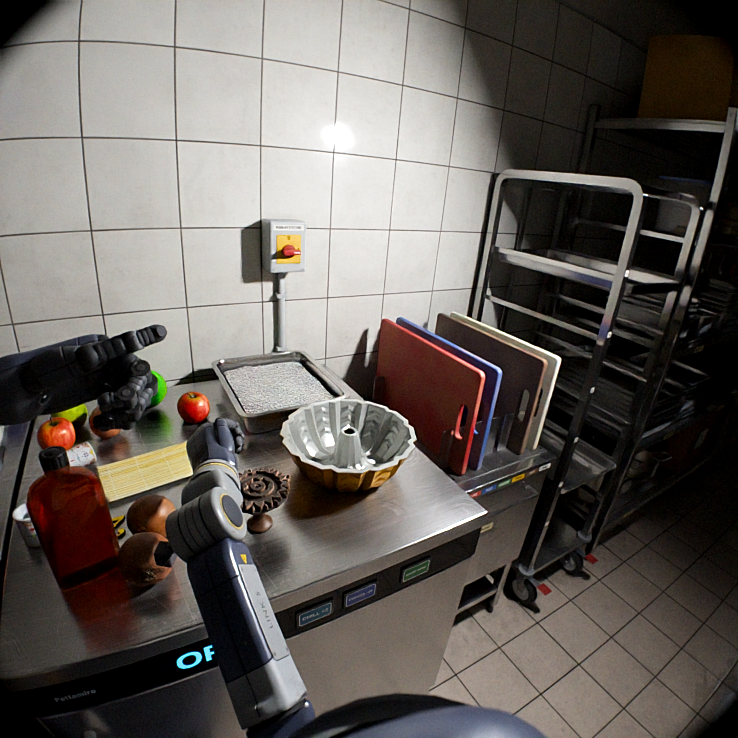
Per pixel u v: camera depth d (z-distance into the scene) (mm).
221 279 1101
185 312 1088
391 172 1220
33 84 734
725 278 2773
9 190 792
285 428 809
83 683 471
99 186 880
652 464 2007
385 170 1208
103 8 736
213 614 398
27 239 846
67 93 775
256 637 384
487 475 1129
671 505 2180
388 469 744
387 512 748
